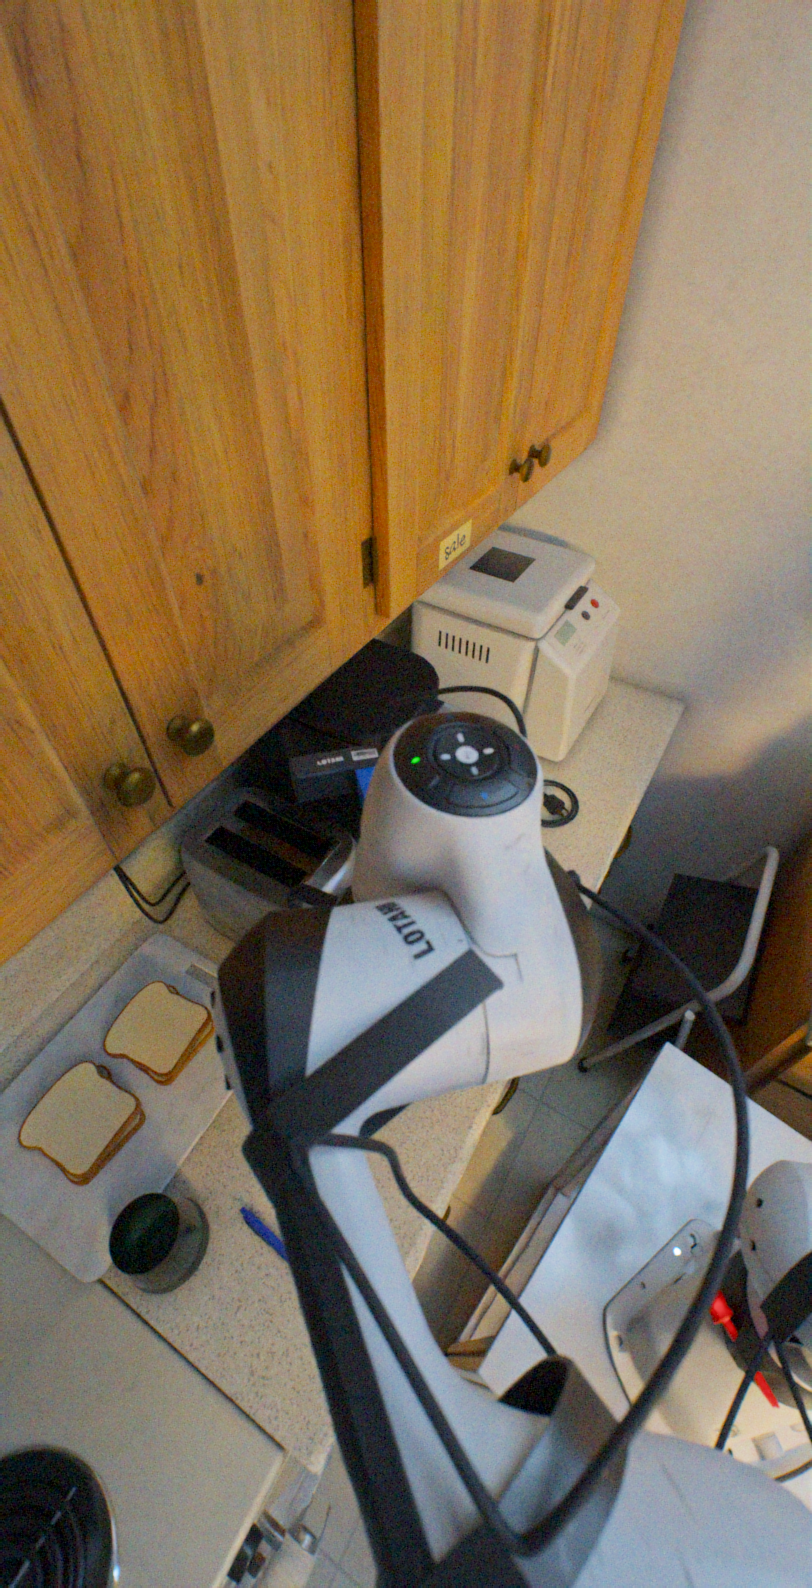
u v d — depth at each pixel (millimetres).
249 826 884
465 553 821
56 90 274
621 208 830
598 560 1277
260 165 370
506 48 508
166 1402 629
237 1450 608
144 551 397
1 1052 855
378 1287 213
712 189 859
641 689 1409
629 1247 704
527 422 827
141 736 461
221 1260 707
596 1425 196
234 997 264
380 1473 187
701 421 1036
